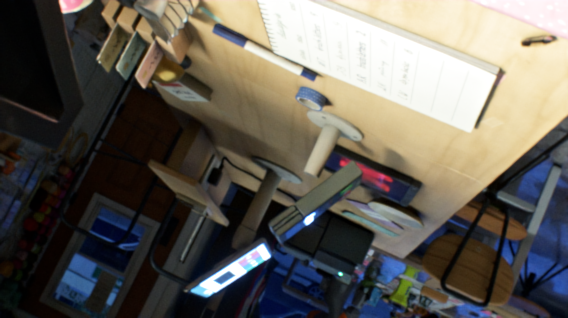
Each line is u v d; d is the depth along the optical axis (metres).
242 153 1.733
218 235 6.382
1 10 0.117
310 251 1.938
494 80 0.743
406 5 0.678
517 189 4.394
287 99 1.143
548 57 0.648
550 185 3.675
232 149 1.742
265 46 0.959
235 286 6.278
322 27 0.792
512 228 3.292
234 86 1.210
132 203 6.286
